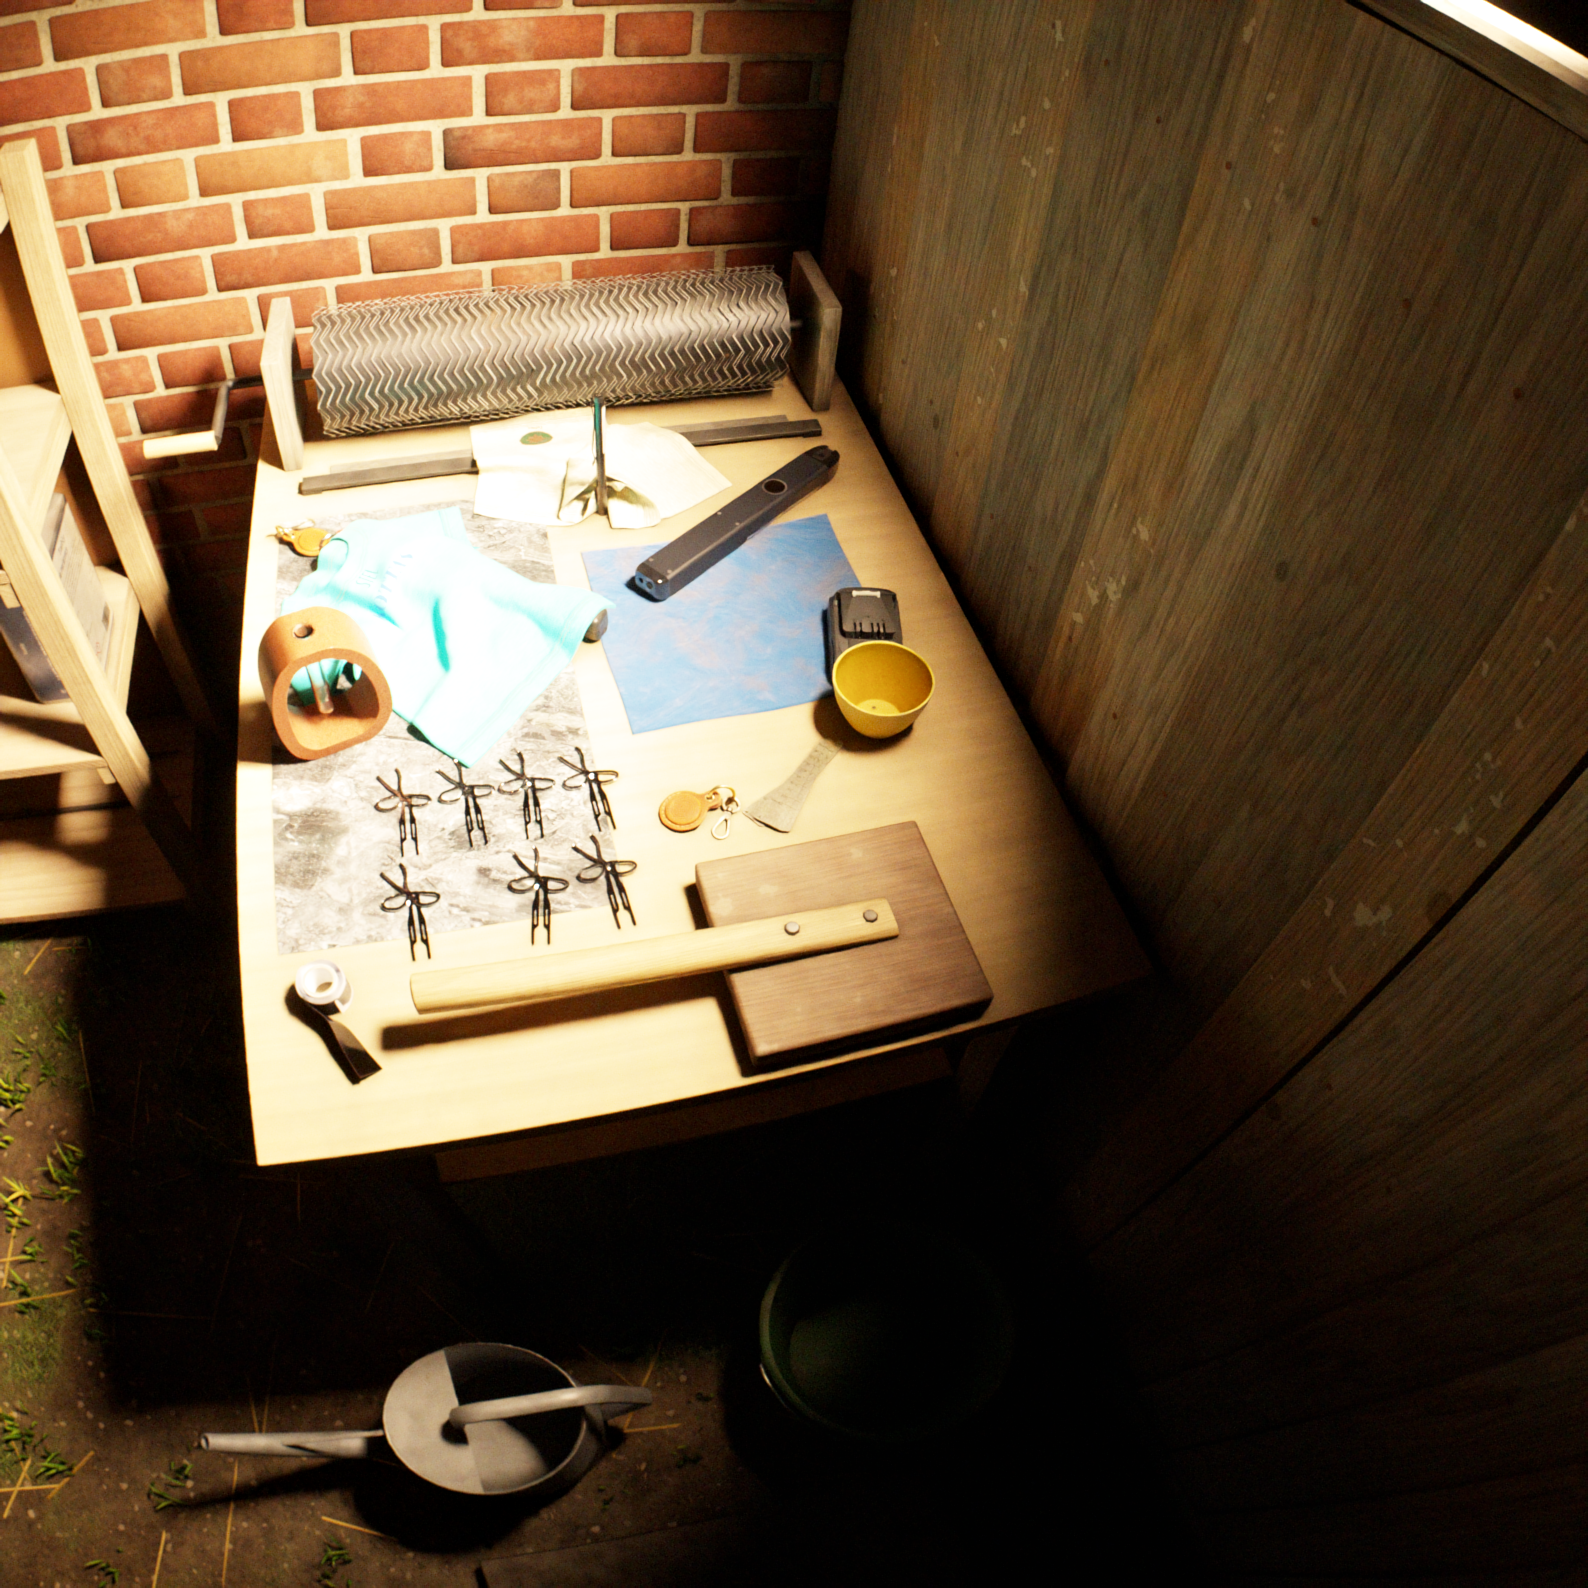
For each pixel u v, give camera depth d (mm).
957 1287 1336
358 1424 1125
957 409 1333
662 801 1104
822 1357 1344
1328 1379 852
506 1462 1137
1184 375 916
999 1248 1473
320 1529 991
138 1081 1403
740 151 1589
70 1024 1434
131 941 1575
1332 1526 840
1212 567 918
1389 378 704
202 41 1176
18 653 1258
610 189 1551
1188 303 892
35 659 1276
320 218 1409
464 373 1370
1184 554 948
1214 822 966
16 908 1440
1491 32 570
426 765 1078
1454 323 649
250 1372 1133
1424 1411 723
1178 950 1034
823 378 1576
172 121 1223
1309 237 749
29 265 1159
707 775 1136
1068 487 1123
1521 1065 642
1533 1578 584
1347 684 778
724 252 1697
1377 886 762
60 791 1618
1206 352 886
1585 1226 586
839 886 1028
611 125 1490
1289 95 744
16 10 1027
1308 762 829
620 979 893
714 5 1422
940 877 1054
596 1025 917
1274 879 890
